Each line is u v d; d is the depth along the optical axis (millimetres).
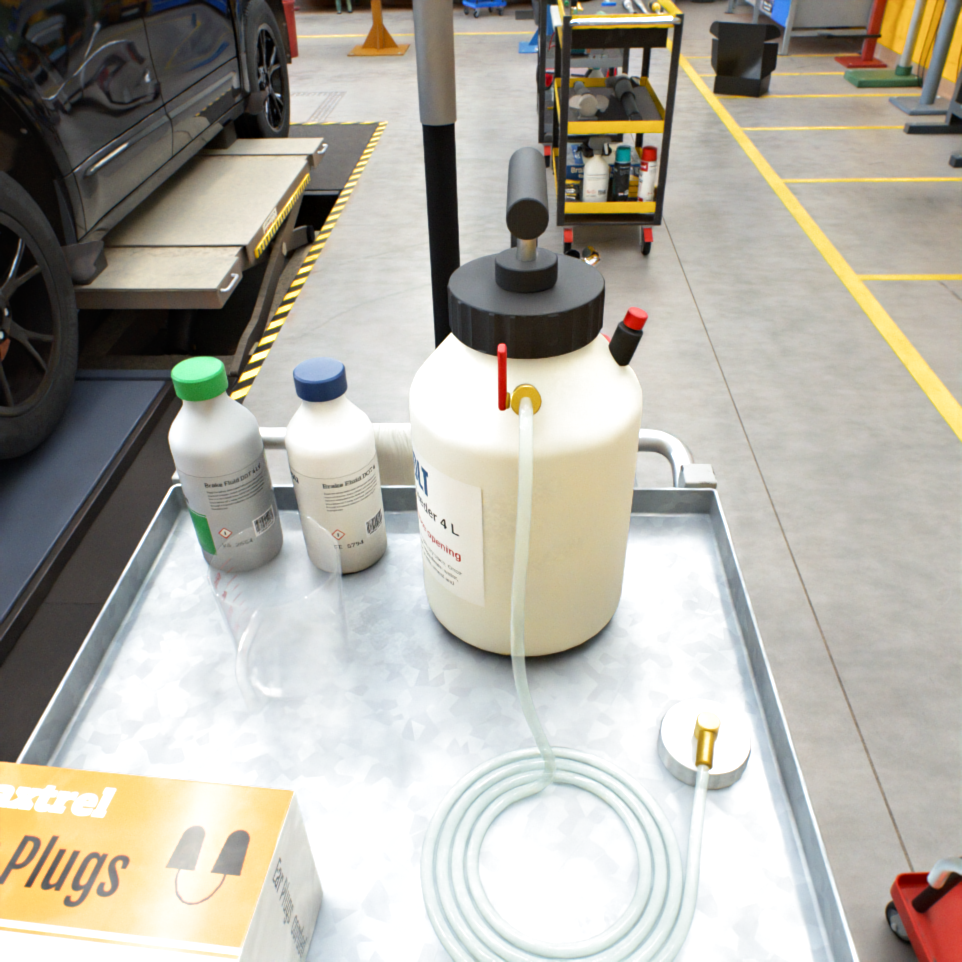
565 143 3205
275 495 779
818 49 6976
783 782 547
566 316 496
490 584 585
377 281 3326
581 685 616
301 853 446
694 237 3631
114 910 382
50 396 2283
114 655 650
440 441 533
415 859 512
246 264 3160
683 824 526
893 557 1968
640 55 6936
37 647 1810
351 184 4331
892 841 1406
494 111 5513
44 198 2332
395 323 3020
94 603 1915
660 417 2478
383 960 465
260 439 683
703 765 528
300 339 2935
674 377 2666
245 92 3841
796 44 7177
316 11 9399
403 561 730
